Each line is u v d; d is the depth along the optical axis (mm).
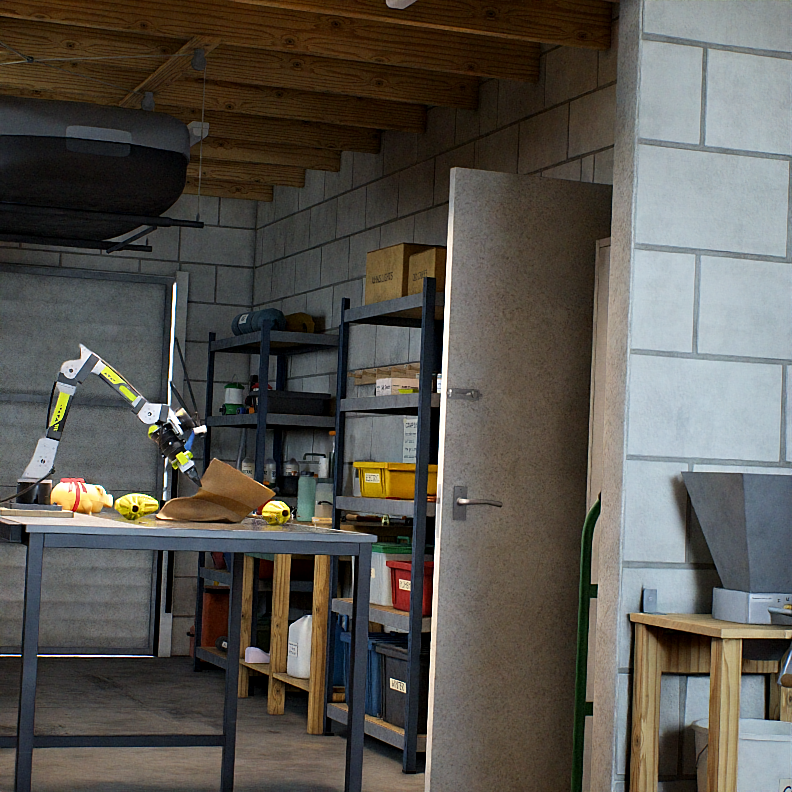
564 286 5611
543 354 5578
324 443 9251
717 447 3958
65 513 5012
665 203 3931
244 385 10633
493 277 5521
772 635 3536
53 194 6300
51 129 6015
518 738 5513
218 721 7797
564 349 5606
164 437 5130
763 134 4020
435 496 7017
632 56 3949
